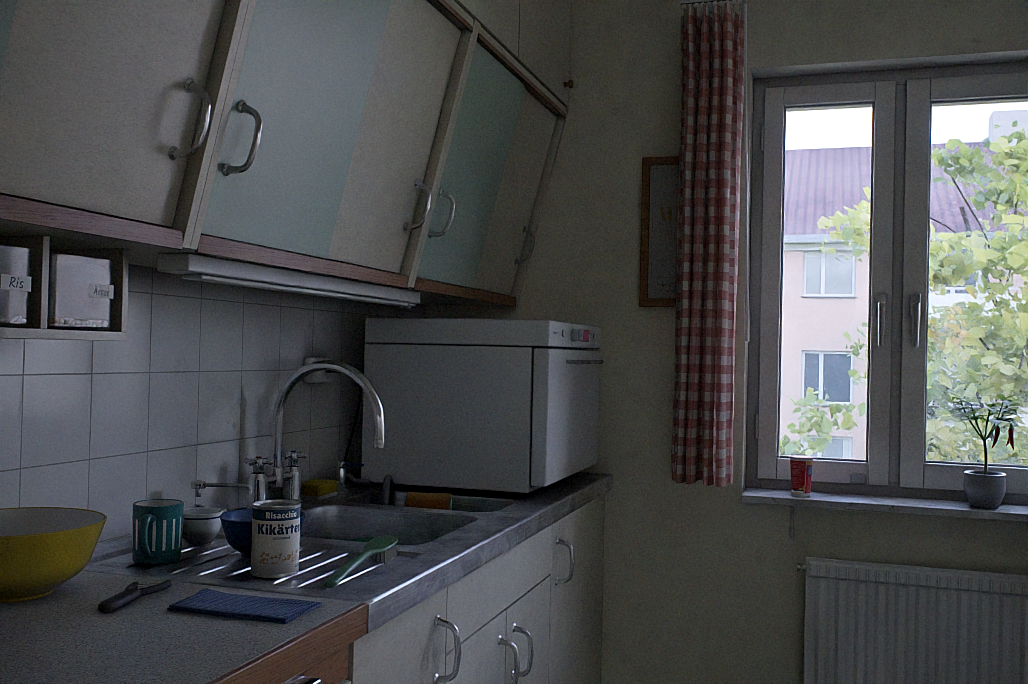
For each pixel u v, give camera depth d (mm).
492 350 2377
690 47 2607
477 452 2383
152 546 1556
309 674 1231
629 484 2845
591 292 2892
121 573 1474
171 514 1571
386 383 2464
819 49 2704
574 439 2580
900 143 2727
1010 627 2451
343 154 1797
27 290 1296
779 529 2711
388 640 1453
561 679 2420
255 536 1499
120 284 1464
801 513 2693
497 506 2321
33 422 1555
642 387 2839
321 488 2246
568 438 2520
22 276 1288
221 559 1622
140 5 1257
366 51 1777
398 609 1432
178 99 1369
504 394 2365
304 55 1600
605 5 2897
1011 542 2529
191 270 1510
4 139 1118
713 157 2581
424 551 1694
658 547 2815
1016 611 2453
